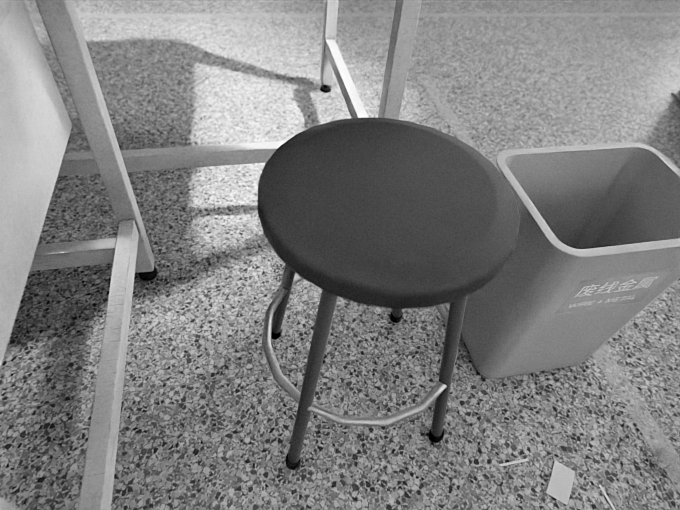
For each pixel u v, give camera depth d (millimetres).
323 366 1028
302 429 790
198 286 1145
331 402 974
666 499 895
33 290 1099
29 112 640
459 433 950
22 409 913
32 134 642
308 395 726
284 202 564
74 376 966
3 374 957
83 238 1219
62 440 880
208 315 1092
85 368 980
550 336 912
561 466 920
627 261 739
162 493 834
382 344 1077
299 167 608
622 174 935
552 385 1040
